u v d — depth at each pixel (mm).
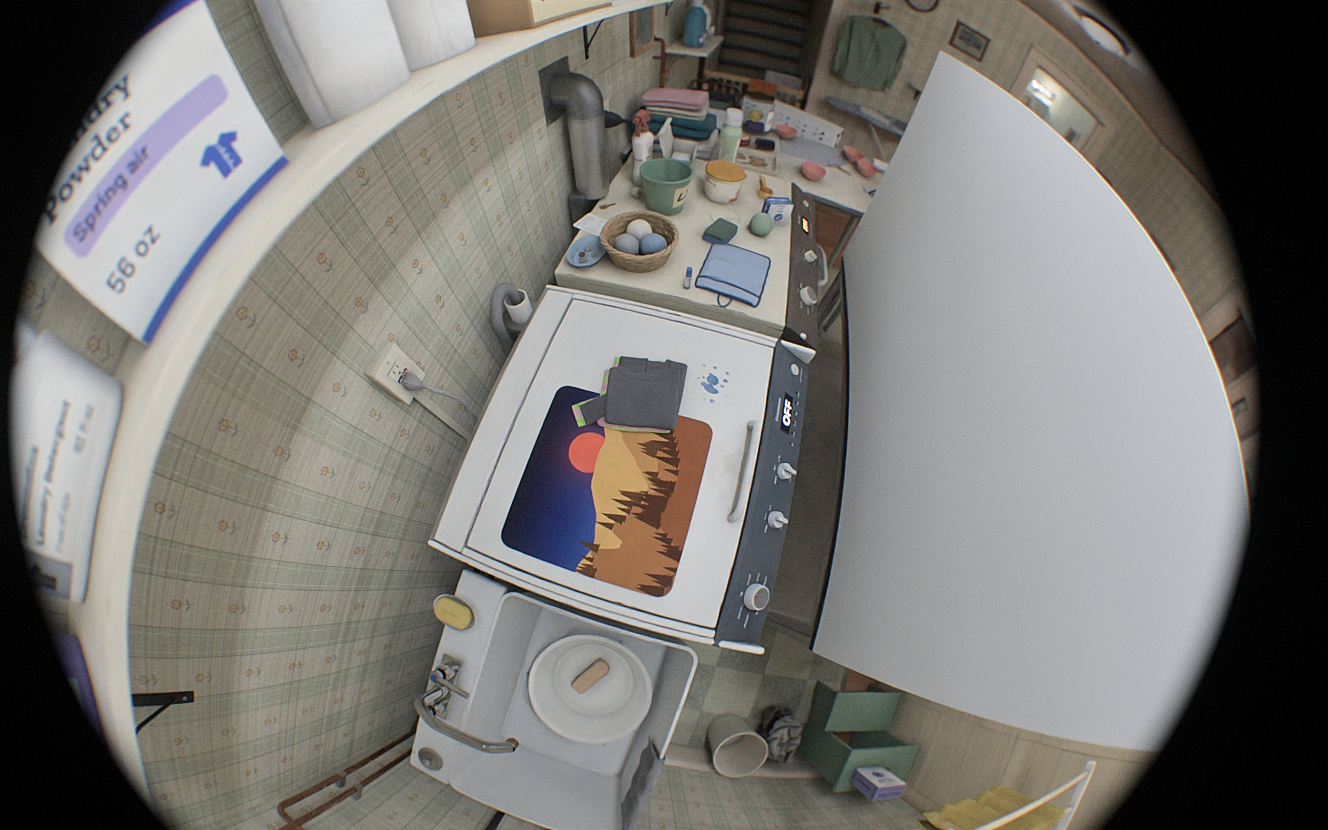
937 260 526
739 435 725
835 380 1590
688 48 1260
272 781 215
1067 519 190
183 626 171
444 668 584
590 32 693
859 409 804
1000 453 324
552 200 948
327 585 472
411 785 491
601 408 729
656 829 595
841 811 649
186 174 83
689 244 943
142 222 64
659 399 727
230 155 112
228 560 269
